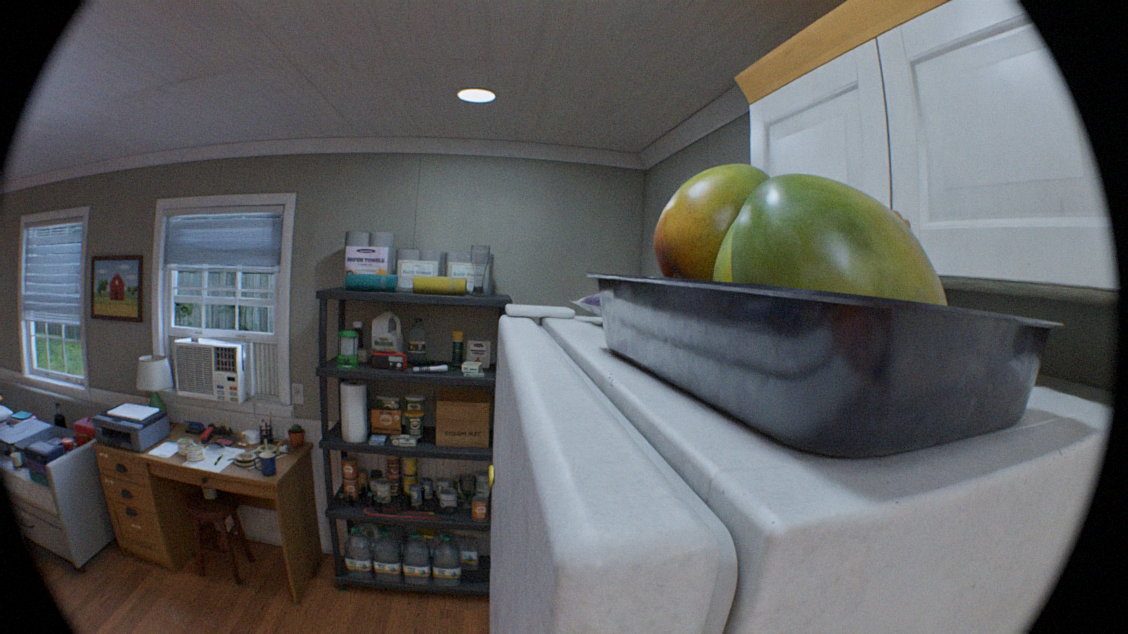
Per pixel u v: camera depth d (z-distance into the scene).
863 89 0.575
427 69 1.546
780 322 0.212
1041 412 0.262
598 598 0.138
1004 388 0.210
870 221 0.204
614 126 2.164
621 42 1.280
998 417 0.215
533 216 2.669
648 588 0.139
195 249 2.469
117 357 2.427
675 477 0.223
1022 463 0.169
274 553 2.571
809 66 0.701
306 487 2.500
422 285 2.277
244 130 2.136
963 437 0.213
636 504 0.167
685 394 0.332
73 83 1.026
